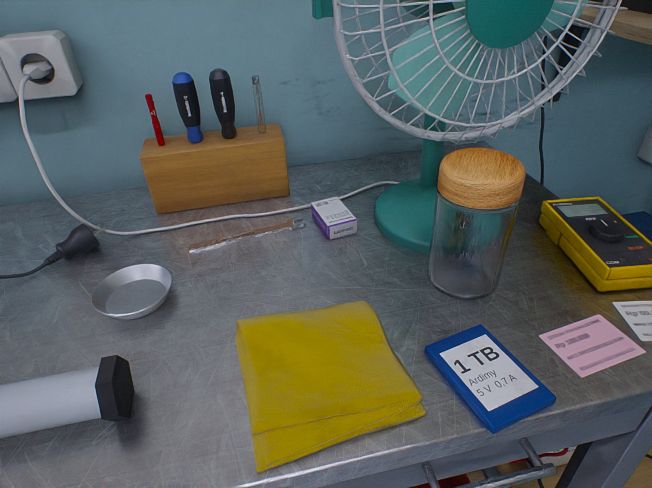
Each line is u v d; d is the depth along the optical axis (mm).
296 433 369
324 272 555
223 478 352
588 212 576
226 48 669
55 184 730
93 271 576
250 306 511
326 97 744
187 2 625
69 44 621
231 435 382
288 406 386
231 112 644
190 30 645
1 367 453
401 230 590
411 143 827
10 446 382
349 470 366
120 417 381
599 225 537
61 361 456
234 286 540
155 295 528
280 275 553
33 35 584
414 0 479
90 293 541
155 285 543
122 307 514
